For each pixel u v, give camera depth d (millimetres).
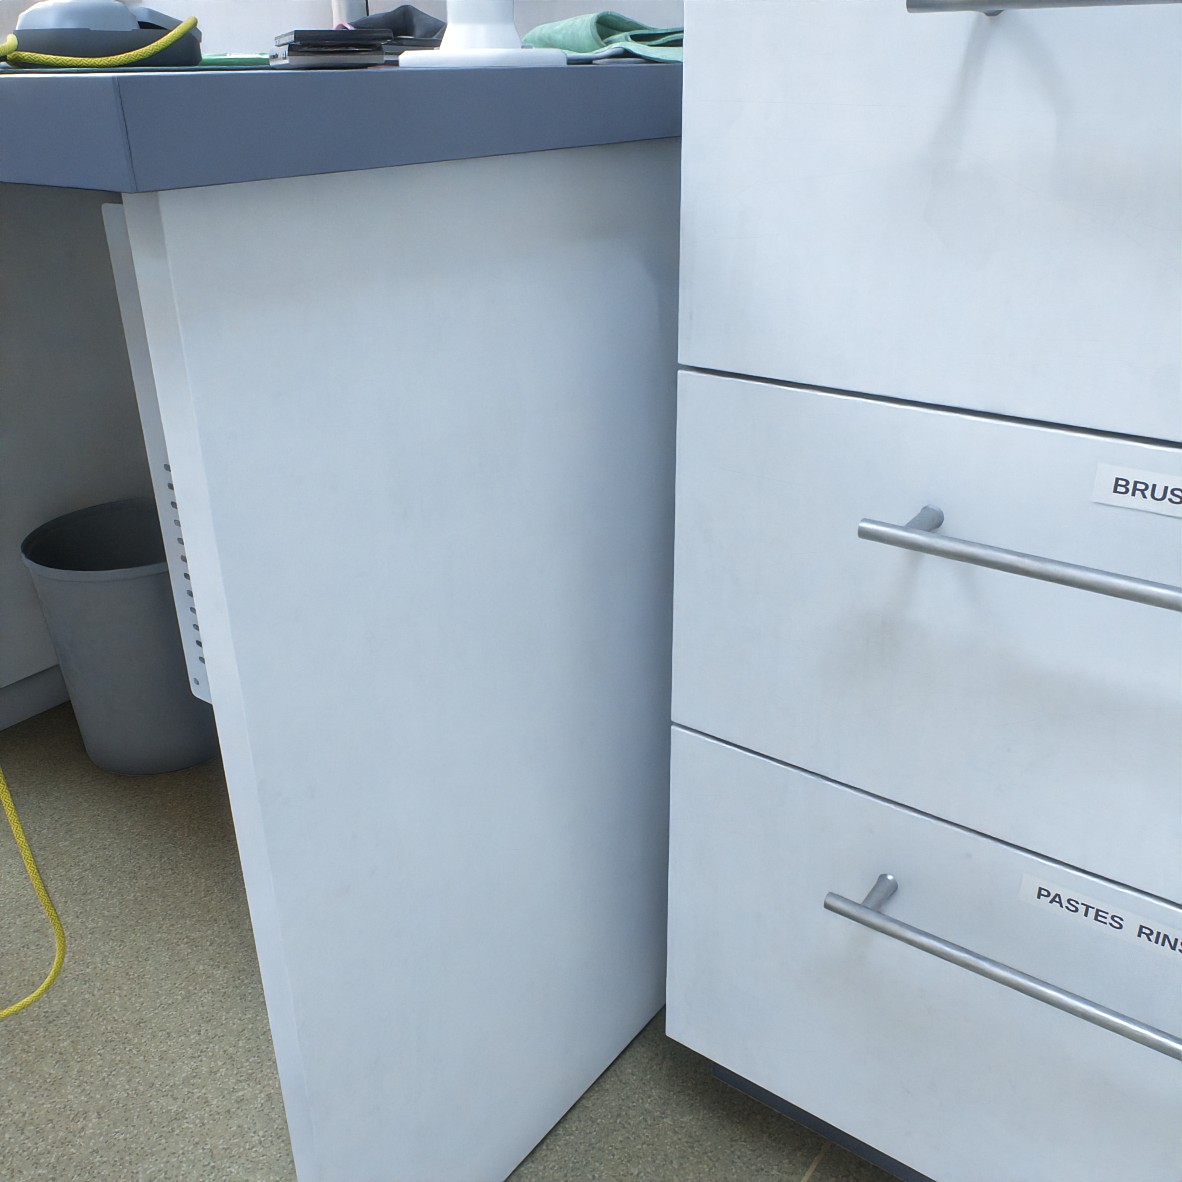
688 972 804
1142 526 513
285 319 494
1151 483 504
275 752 552
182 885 1160
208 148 420
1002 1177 696
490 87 527
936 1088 703
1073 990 620
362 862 623
